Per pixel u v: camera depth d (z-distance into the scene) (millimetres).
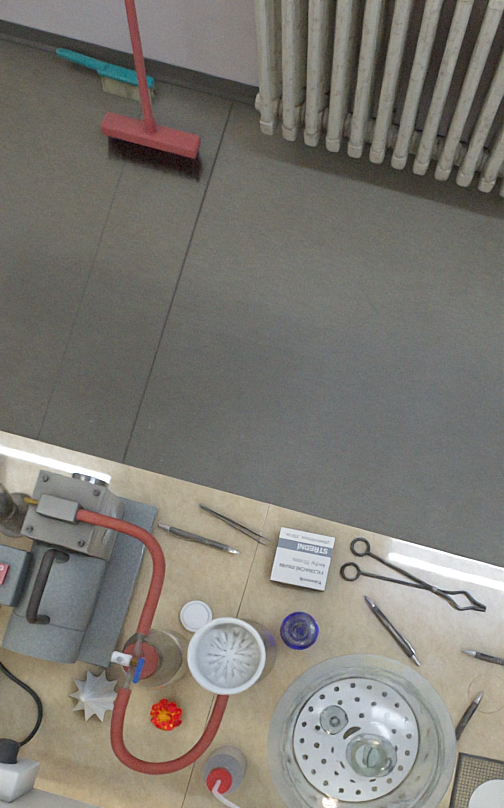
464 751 1048
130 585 1043
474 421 1912
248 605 1062
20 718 1048
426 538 1888
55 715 1049
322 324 1930
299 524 1071
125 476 1076
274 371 1920
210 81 1937
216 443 1904
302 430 1908
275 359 1922
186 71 1926
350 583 1065
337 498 1895
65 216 1949
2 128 1967
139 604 1062
